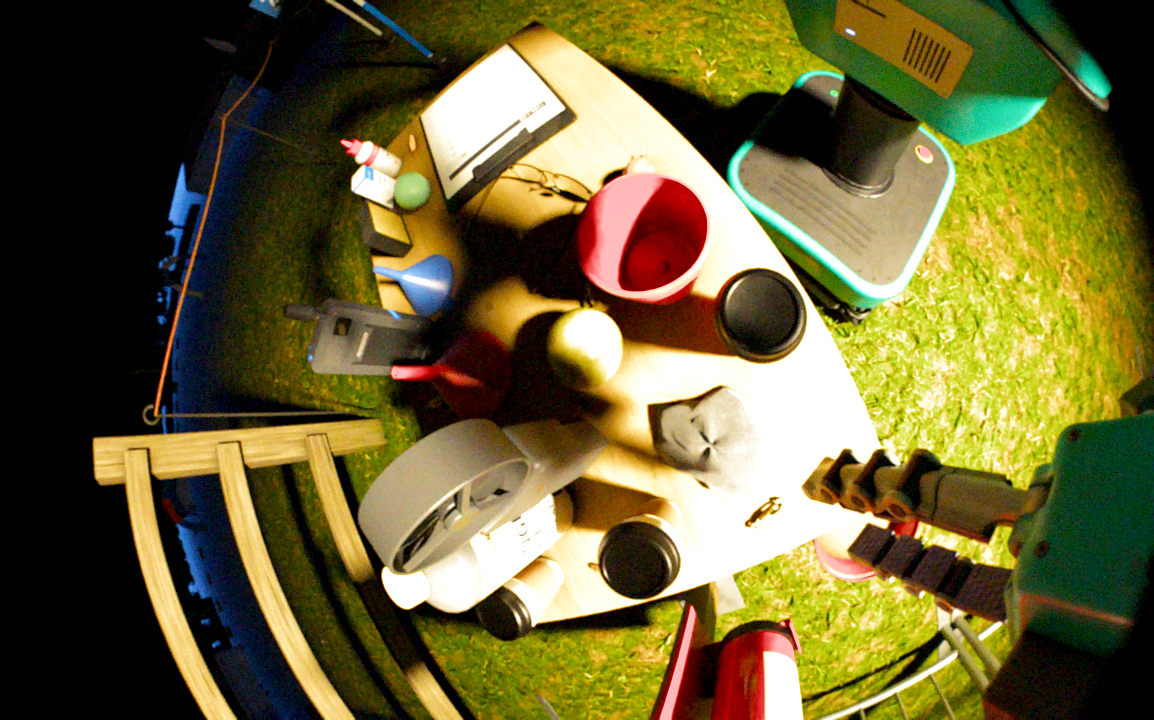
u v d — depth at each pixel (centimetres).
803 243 56.2
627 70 94.6
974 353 52.8
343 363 34.2
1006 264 44.0
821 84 49.5
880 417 67.0
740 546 29.2
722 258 30.4
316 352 30.4
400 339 39.8
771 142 56.9
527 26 41.1
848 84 29.9
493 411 39.9
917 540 10.4
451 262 44.4
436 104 48.3
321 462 103.1
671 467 32.4
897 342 64.8
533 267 38.9
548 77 38.8
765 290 19.7
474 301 42.4
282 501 207.6
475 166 42.3
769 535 28.1
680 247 31.2
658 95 90.2
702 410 29.3
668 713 32.5
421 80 146.4
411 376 32.0
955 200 51.4
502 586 29.2
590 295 34.9
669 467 32.4
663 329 32.8
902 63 16.6
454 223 44.5
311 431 108.2
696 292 31.5
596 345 28.7
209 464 66.0
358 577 92.6
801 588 73.3
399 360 41.6
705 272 31.1
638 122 33.5
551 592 32.8
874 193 47.5
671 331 32.5
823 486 12.6
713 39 80.4
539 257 38.5
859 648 62.1
